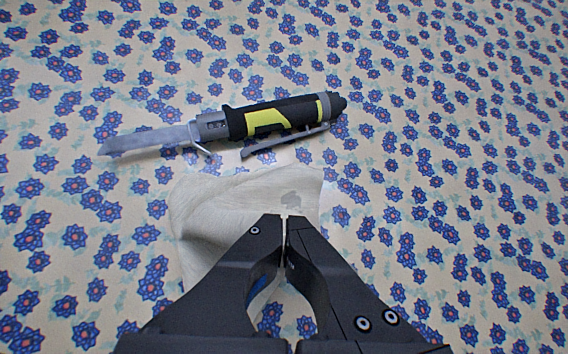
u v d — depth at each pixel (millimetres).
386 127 302
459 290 258
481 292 261
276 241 114
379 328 85
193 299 87
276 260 116
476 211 288
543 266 281
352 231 258
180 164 250
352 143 288
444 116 321
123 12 290
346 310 89
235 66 293
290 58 309
